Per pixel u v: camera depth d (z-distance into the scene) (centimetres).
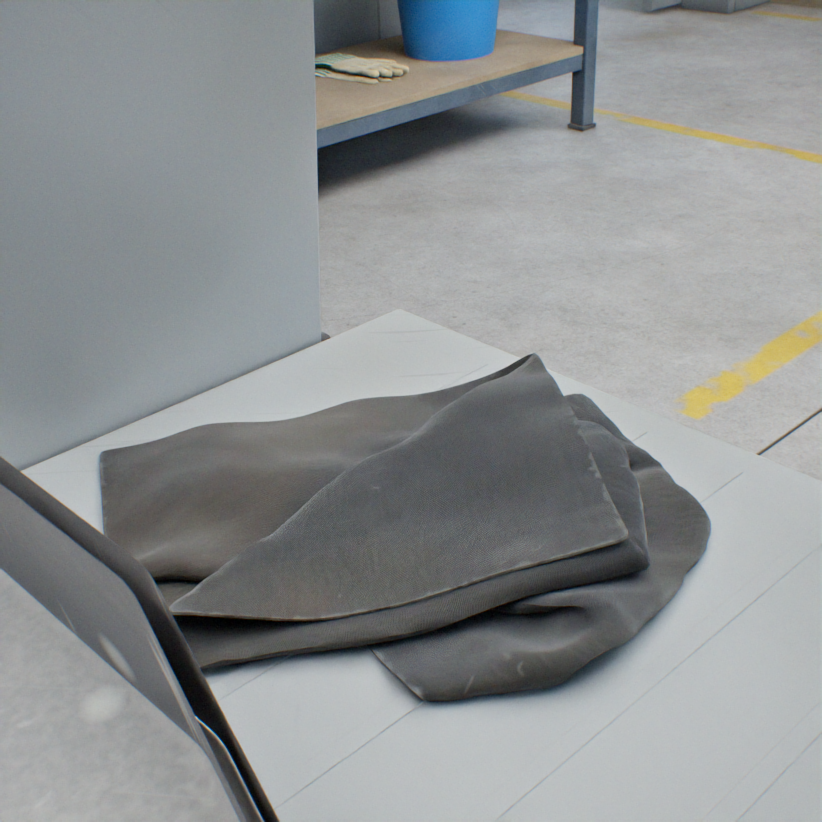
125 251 40.4
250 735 29.3
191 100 39.6
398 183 267.7
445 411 39.2
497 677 29.6
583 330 195.4
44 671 23.9
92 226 39.0
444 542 33.6
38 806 21.2
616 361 185.0
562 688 30.3
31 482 21.8
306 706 30.1
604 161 276.1
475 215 246.9
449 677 29.8
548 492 34.5
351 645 31.3
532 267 220.5
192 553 34.5
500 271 219.4
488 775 27.8
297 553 33.5
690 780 27.5
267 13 40.2
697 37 391.1
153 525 36.7
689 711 29.4
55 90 35.9
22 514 21.9
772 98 319.5
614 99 325.2
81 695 23.2
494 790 27.4
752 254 221.8
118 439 42.6
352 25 303.3
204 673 31.4
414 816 26.8
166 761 21.5
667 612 32.8
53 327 39.6
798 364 181.7
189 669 20.7
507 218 244.5
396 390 45.1
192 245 42.3
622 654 31.4
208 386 46.0
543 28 414.0
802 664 30.8
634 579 32.7
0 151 35.5
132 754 21.8
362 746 28.8
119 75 37.2
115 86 37.3
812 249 222.8
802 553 34.9
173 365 44.2
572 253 225.9
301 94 42.9
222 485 37.2
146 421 43.7
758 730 28.8
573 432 36.0
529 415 38.0
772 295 204.9
